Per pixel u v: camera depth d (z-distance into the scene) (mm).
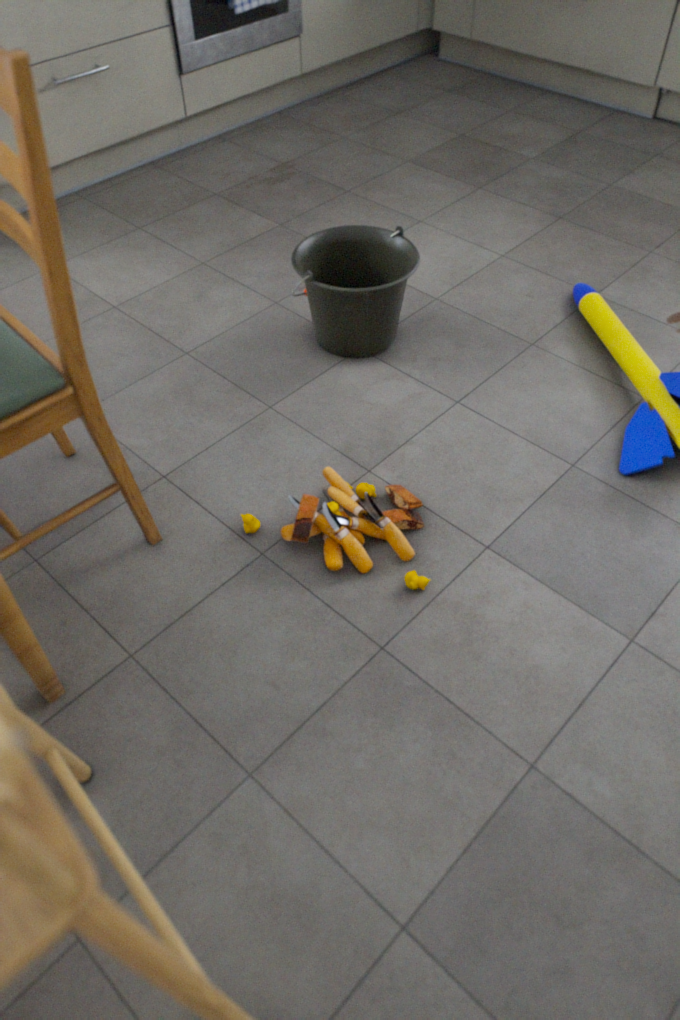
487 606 1434
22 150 951
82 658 1366
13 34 2178
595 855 1128
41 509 1614
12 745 391
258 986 1020
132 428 1787
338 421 1797
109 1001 1009
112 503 1624
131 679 1336
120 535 1562
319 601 1446
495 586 1465
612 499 1617
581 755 1233
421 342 2008
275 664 1354
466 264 2274
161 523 1584
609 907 1080
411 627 1404
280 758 1235
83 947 1053
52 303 1090
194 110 2744
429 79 3332
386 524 1496
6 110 979
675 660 1351
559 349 1981
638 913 1075
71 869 595
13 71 884
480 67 3397
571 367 1928
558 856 1128
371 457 1712
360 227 1956
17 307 2142
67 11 2253
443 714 1285
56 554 1530
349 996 1011
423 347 1993
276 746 1249
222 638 1392
